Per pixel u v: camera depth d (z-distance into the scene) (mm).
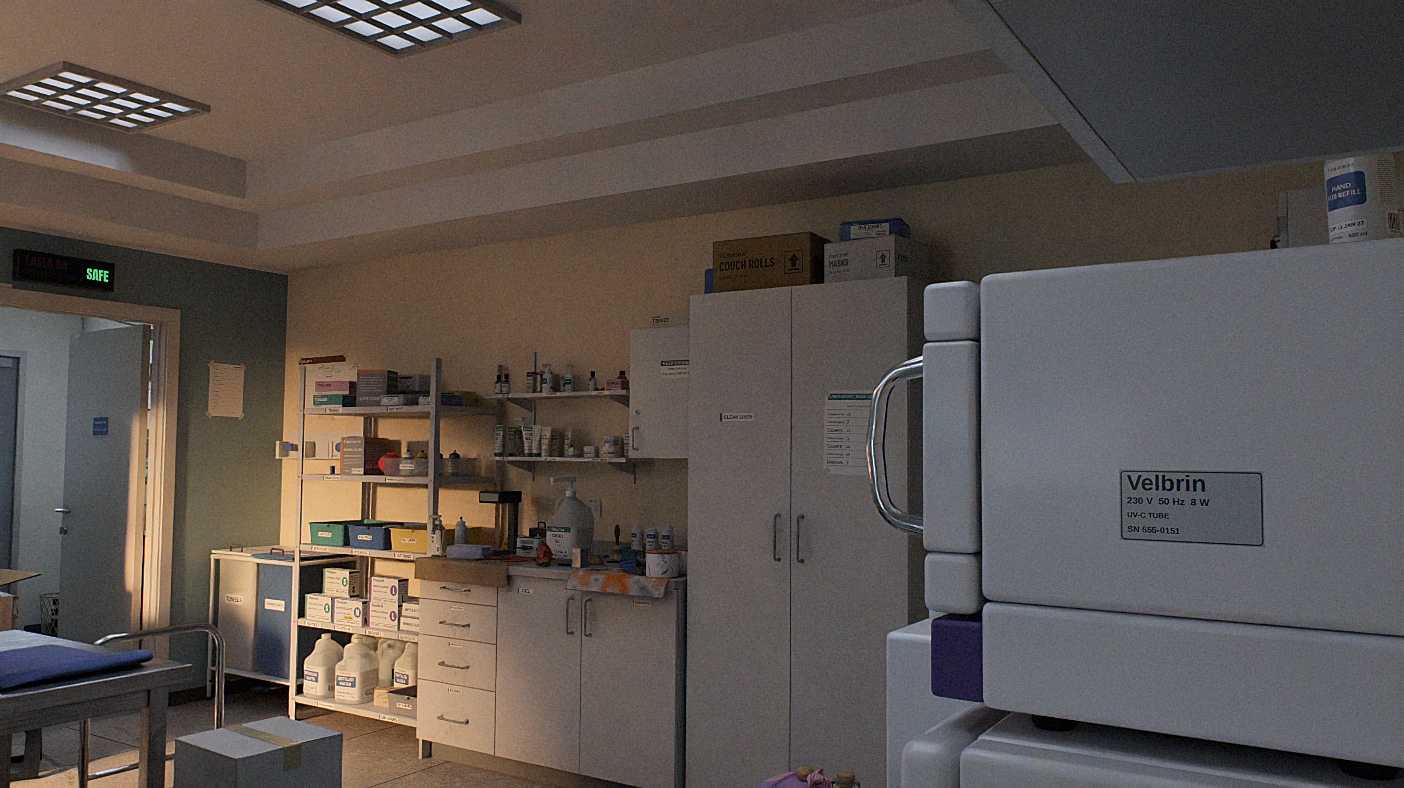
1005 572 563
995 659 564
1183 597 514
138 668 2293
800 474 3778
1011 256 3964
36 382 7835
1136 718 523
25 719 2091
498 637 4467
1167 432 521
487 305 5416
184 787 2688
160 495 5619
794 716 3743
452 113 4571
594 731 4168
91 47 3866
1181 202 3653
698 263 4726
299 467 5410
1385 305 473
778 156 3956
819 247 4003
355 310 5970
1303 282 491
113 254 5437
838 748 3646
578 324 5083
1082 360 546
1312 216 2740
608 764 4123
